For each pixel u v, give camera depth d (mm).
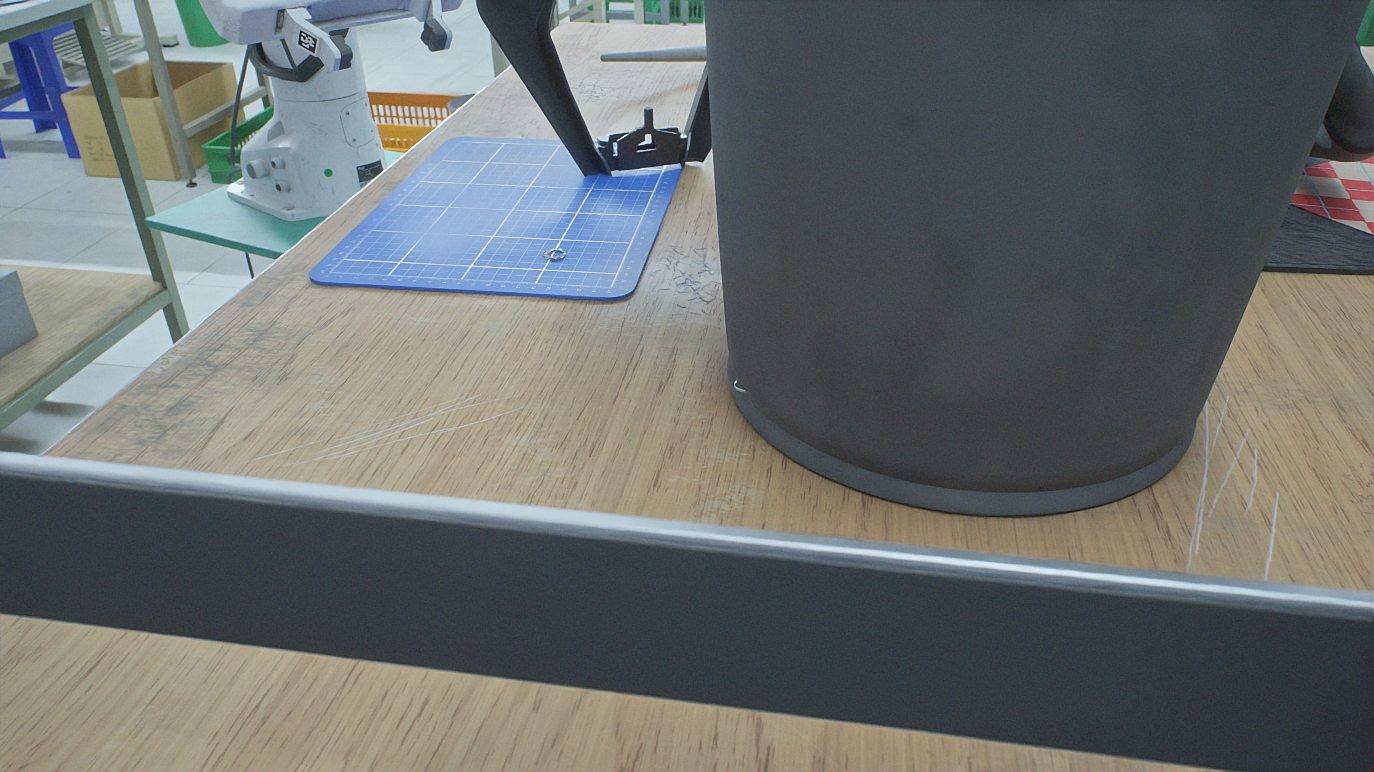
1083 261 384
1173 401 446
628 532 224
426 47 4704
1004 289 393
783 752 354
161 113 3138
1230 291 422
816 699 220
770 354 479
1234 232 397
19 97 3556
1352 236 715
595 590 224
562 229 739
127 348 2327
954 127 363
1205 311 418
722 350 593
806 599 217
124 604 244
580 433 521
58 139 3606
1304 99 376
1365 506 467
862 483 474
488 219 756
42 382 1820
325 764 351
